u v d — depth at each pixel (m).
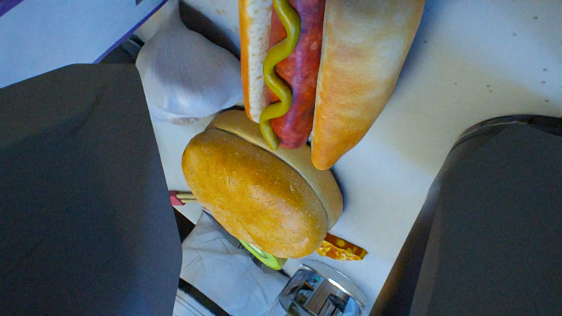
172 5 0.261
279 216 0.290
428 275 0.055
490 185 0.059
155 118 0.275
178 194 0.540
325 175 0.300
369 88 0.170
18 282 0.071
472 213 0.054
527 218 0.054
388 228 0.323
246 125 0.300
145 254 0.103
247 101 0.215
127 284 0.096
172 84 0.244
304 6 0.151
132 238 0.095
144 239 0.102
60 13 0.188
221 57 0.257
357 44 0.151
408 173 0.263
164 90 0.244
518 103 0.188
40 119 0.070
